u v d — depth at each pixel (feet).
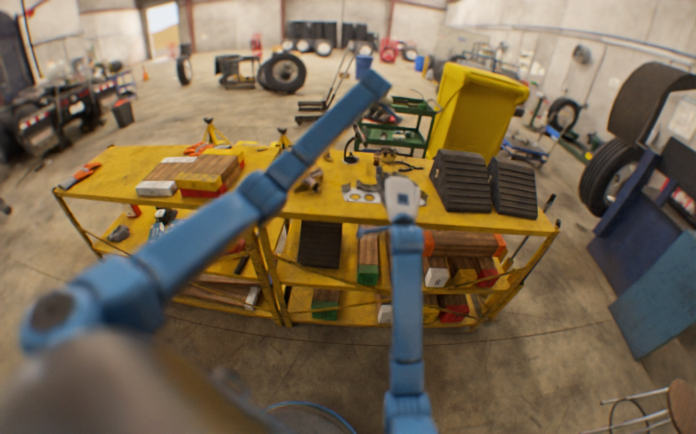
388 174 2.499
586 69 16.645
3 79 7.161
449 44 35.716
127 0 41.379
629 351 4.045
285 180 1.882
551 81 21.849
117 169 2.993
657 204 4.337
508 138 12.184
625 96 4.918
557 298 5.495
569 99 15.884
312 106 15.565
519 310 5.217
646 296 3.980
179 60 18.774
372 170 3.470
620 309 4.717
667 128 9.694
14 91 8.535
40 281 3.753
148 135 11.067
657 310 3.570
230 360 3.857
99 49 39.183
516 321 4.981
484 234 3.842
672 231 3.847
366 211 2.757
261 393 3.509
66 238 5.058
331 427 2.614
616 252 5.741
